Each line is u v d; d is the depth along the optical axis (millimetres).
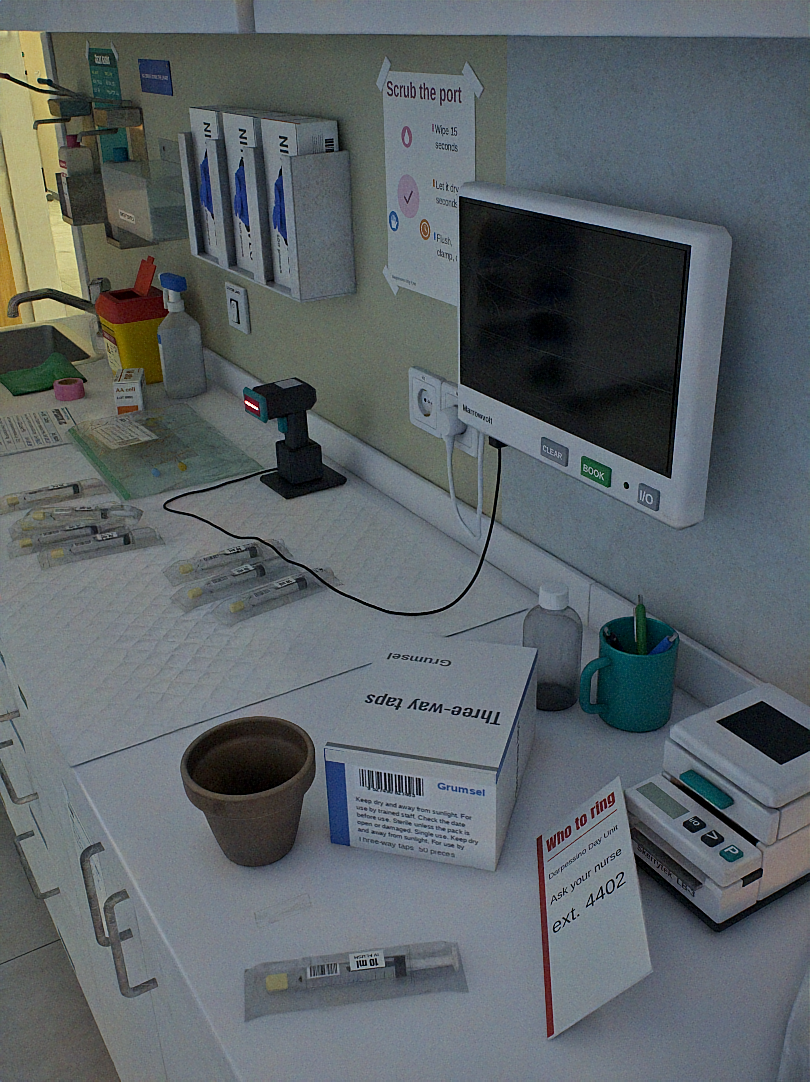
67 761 1084
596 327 1005
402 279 1478
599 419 1035
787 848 865
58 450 1867
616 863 851
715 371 930
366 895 912
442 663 1037
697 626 1145
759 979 824
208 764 957
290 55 1591
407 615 1320
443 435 1469
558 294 1040
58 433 1937
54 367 2218
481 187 1120
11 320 3670
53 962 2012
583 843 904
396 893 914
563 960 824
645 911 888
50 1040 1859
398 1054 773
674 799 906
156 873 942
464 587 1386
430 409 1496
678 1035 781
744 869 841
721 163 961
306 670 1221
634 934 780
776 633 1049
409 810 928
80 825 1309
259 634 1293
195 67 1898
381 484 1662
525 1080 752
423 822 930
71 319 2673
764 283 954
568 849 916
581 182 1123
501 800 927
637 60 1015
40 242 3677
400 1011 806
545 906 888
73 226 2797
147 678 1213
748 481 1030
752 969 833
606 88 1058
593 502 1244
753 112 918
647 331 948
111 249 2604
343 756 921
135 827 996
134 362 2149
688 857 862
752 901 867
